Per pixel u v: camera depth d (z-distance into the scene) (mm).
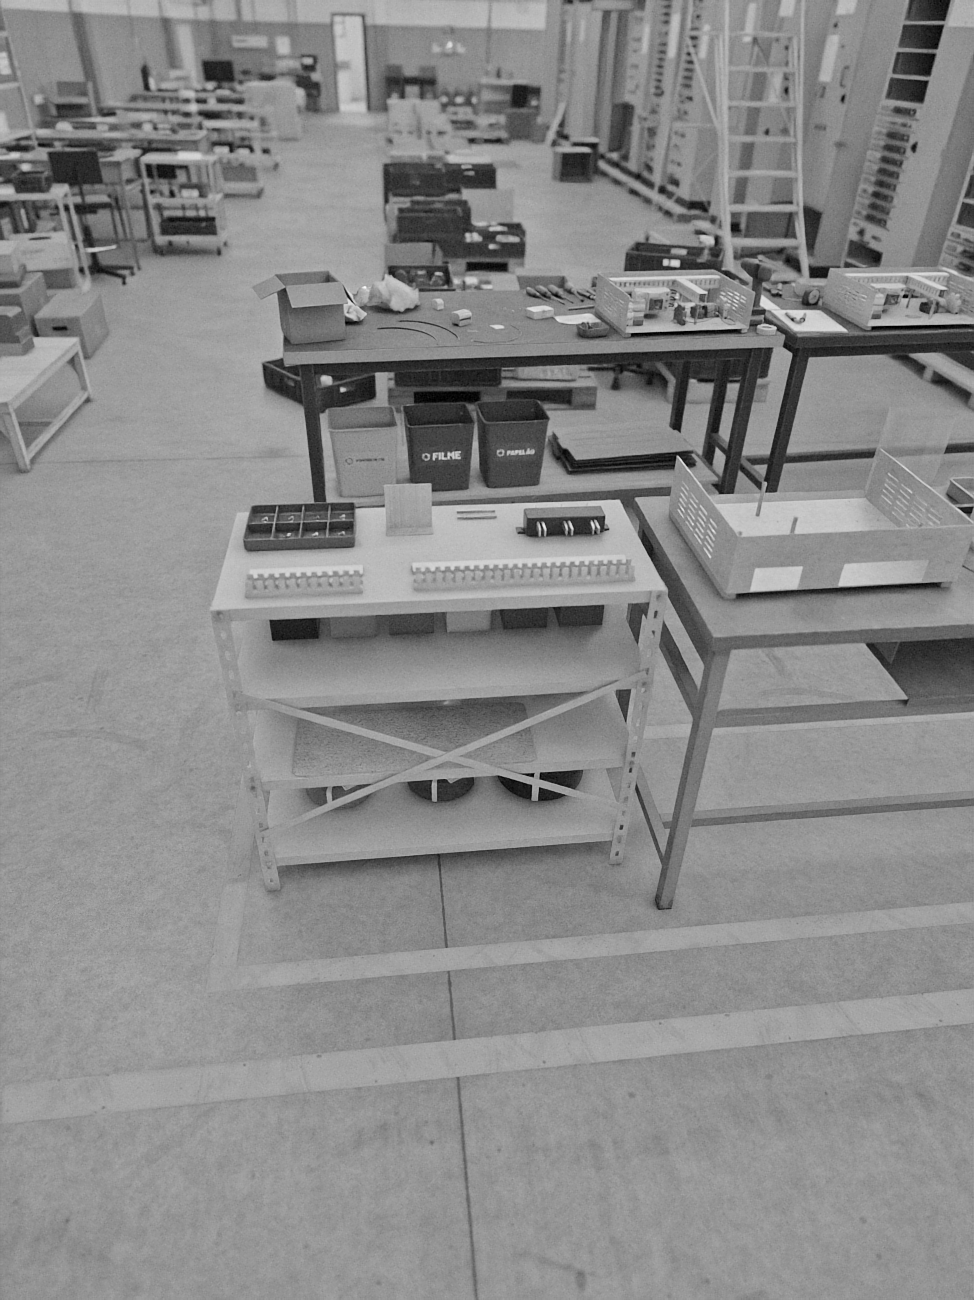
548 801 2266
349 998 1924
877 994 1960
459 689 1852
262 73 20582
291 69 21658
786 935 2084
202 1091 1748
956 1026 1901
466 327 3285
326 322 3064
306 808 2227
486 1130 1699
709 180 9890
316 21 21152
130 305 6586
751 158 8553
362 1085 1765
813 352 3403
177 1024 1865
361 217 9865
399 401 4829
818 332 3335
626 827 2174
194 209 9341
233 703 1799
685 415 4933
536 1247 1537
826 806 2232
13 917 2078
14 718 2669
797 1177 1641
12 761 2514
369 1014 1893
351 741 2051
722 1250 1540
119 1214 1565
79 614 3144
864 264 6535
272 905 2122
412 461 3490
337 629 1978
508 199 8354
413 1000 1923
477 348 3105
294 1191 1602
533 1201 1598
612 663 1934
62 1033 1842
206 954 2007
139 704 2736
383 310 3457
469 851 2276
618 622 2069
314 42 21391
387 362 3133
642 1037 1863
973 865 2275
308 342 3078
